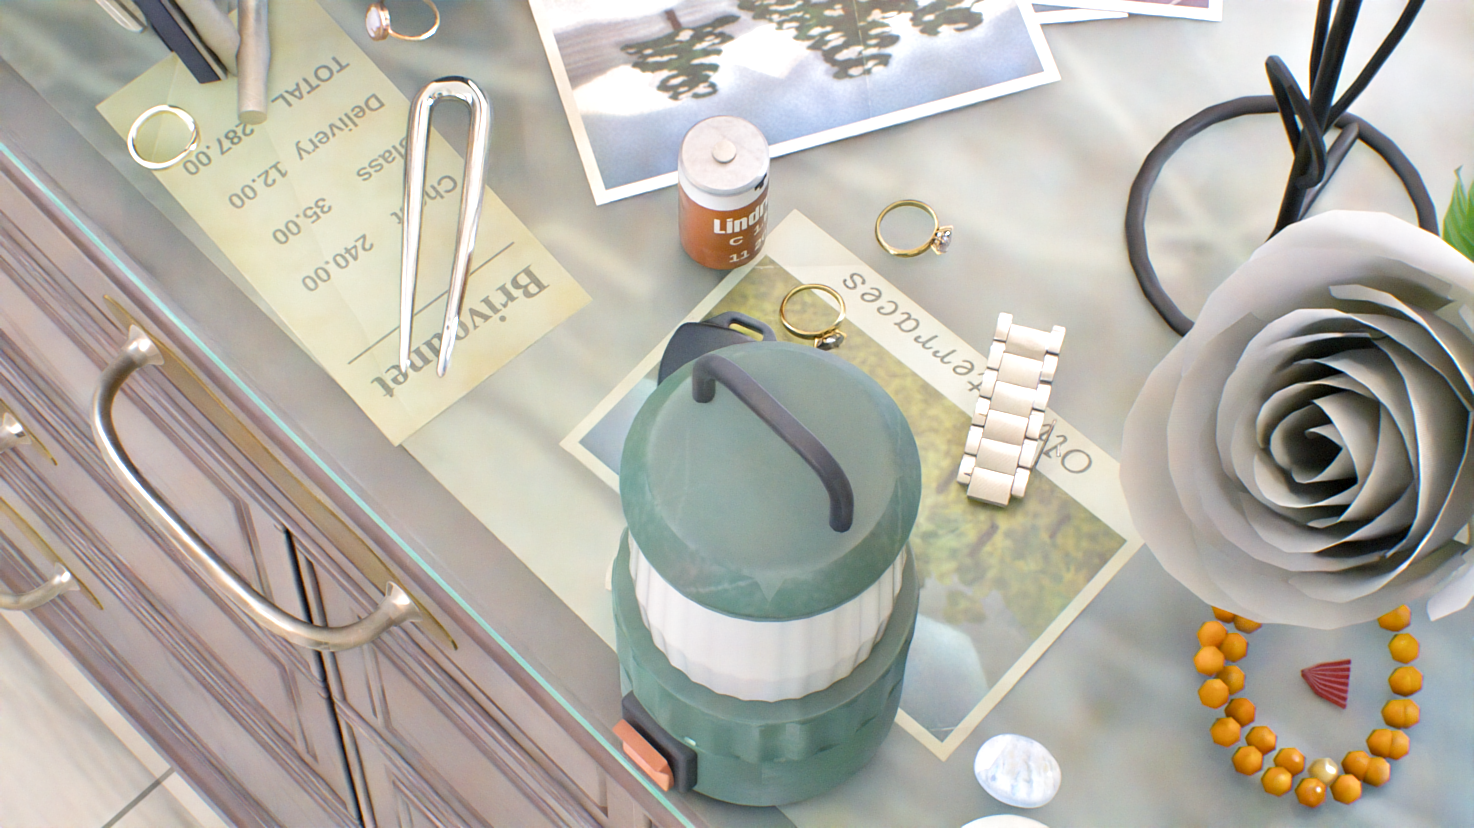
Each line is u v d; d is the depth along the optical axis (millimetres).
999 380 1084
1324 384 673
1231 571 668
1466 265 644
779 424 886
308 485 1190
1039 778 1026
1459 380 653
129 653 1712
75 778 1856
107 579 1619
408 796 1411
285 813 1676
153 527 1449
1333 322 677
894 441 917
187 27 1095
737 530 903
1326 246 660
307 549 1250
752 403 889
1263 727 1033
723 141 1063
